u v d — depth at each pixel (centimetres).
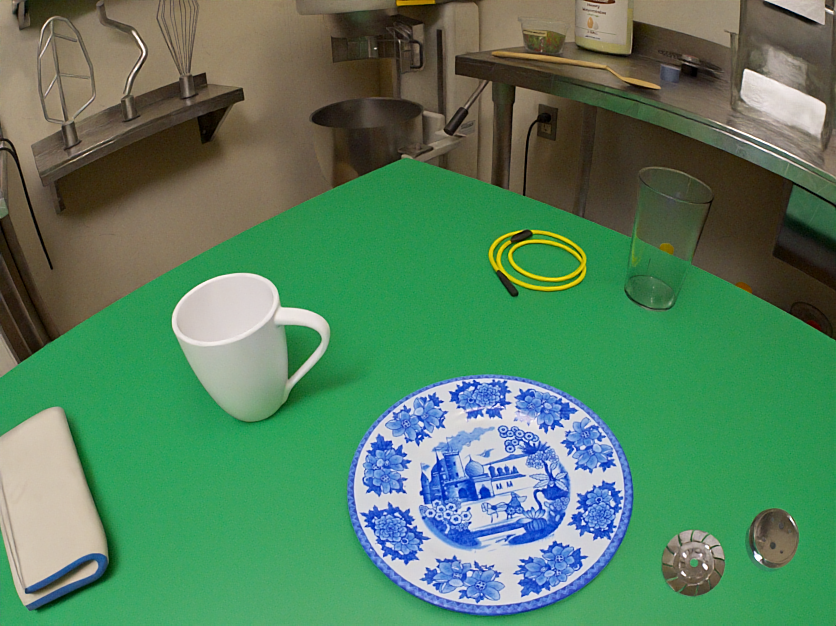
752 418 36.6
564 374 43.4
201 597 27.0
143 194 137.0
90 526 27.7
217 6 124.6
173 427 39.4
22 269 104.6
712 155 112.0
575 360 44.7
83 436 37.7
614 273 55.7
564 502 32.2
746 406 37.9
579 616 25.5
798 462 31.5
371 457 35.4
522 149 159.9
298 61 157.9
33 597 21.9
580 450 35.2
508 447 36.6
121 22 103.8
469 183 75.9
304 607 27.1
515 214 67.4
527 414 38.5
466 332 48.5
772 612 21.3
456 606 25.6
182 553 29.7
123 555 28.7
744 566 25.4
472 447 36.8
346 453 37.6
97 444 37.2
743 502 30.0
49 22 78.1
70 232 121.4
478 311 51.0
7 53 79.5
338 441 38.6
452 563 28.8
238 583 28.2
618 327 48.1
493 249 59.7
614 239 61.9
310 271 57.8
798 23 54.4
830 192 48.4
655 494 32.4
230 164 157.5
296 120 169.6
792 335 44.9
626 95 68.4
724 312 49.0
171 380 44.0
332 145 131.4
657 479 33.5
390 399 42.0
